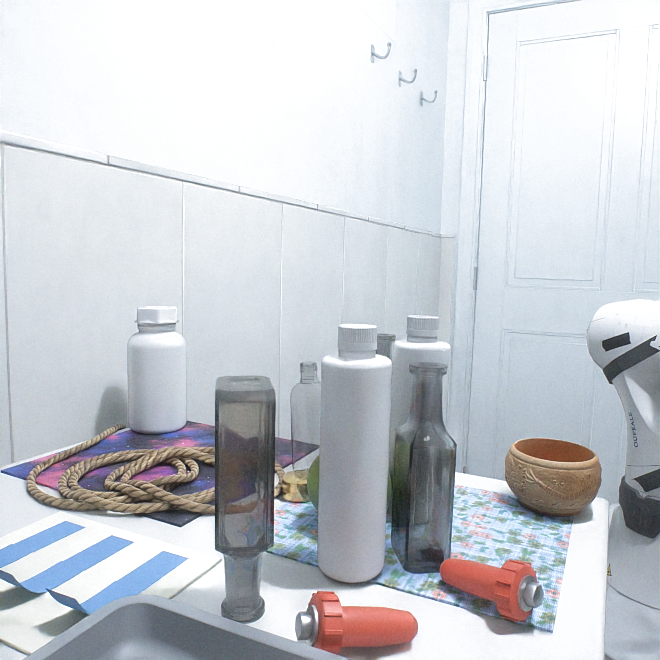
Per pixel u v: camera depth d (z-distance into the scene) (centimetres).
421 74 190.6
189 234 92.4
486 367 220.3
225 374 103.9
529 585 35.0
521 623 35.7
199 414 98.0
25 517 48.8
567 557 44.5
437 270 221.8
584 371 204.8
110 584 38.3
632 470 74.3
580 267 202.4
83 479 57.2
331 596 32.3
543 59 201.7
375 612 32.8
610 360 76.2
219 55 96.5
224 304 102.1
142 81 81.6
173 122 87.9
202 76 93.0
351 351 38.8
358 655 32.5
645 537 72.1
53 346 71.1
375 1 152.7
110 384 79.8
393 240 176.3
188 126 91.0
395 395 48.9
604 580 41.4
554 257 206.1
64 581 38.5
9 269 65.1
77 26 71.1
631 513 73.5
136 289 83.0
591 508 54.1
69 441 74.2
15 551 42.2
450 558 40.0
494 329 217.7
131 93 79.9
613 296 198.2
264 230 111.9
